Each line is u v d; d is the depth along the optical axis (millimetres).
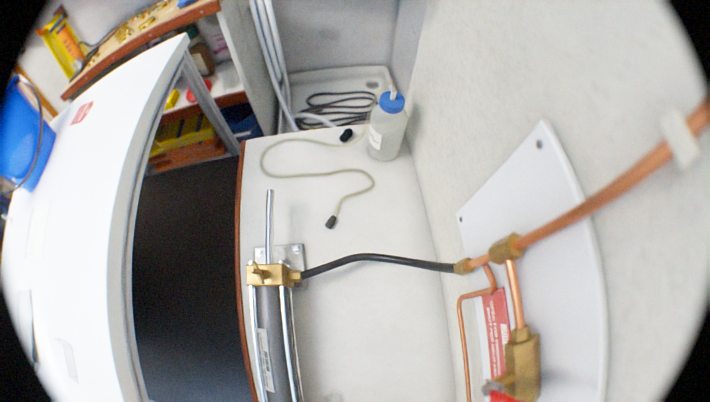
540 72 149
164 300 600
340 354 399
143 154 310
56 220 197
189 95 743
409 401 357
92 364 121
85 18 352
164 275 635
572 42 103
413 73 458
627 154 82
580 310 113
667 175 51
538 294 167
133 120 277
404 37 914
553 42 122
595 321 95
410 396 362
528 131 185
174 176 783
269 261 395
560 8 97
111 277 190
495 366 219
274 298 355
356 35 1028
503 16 167
